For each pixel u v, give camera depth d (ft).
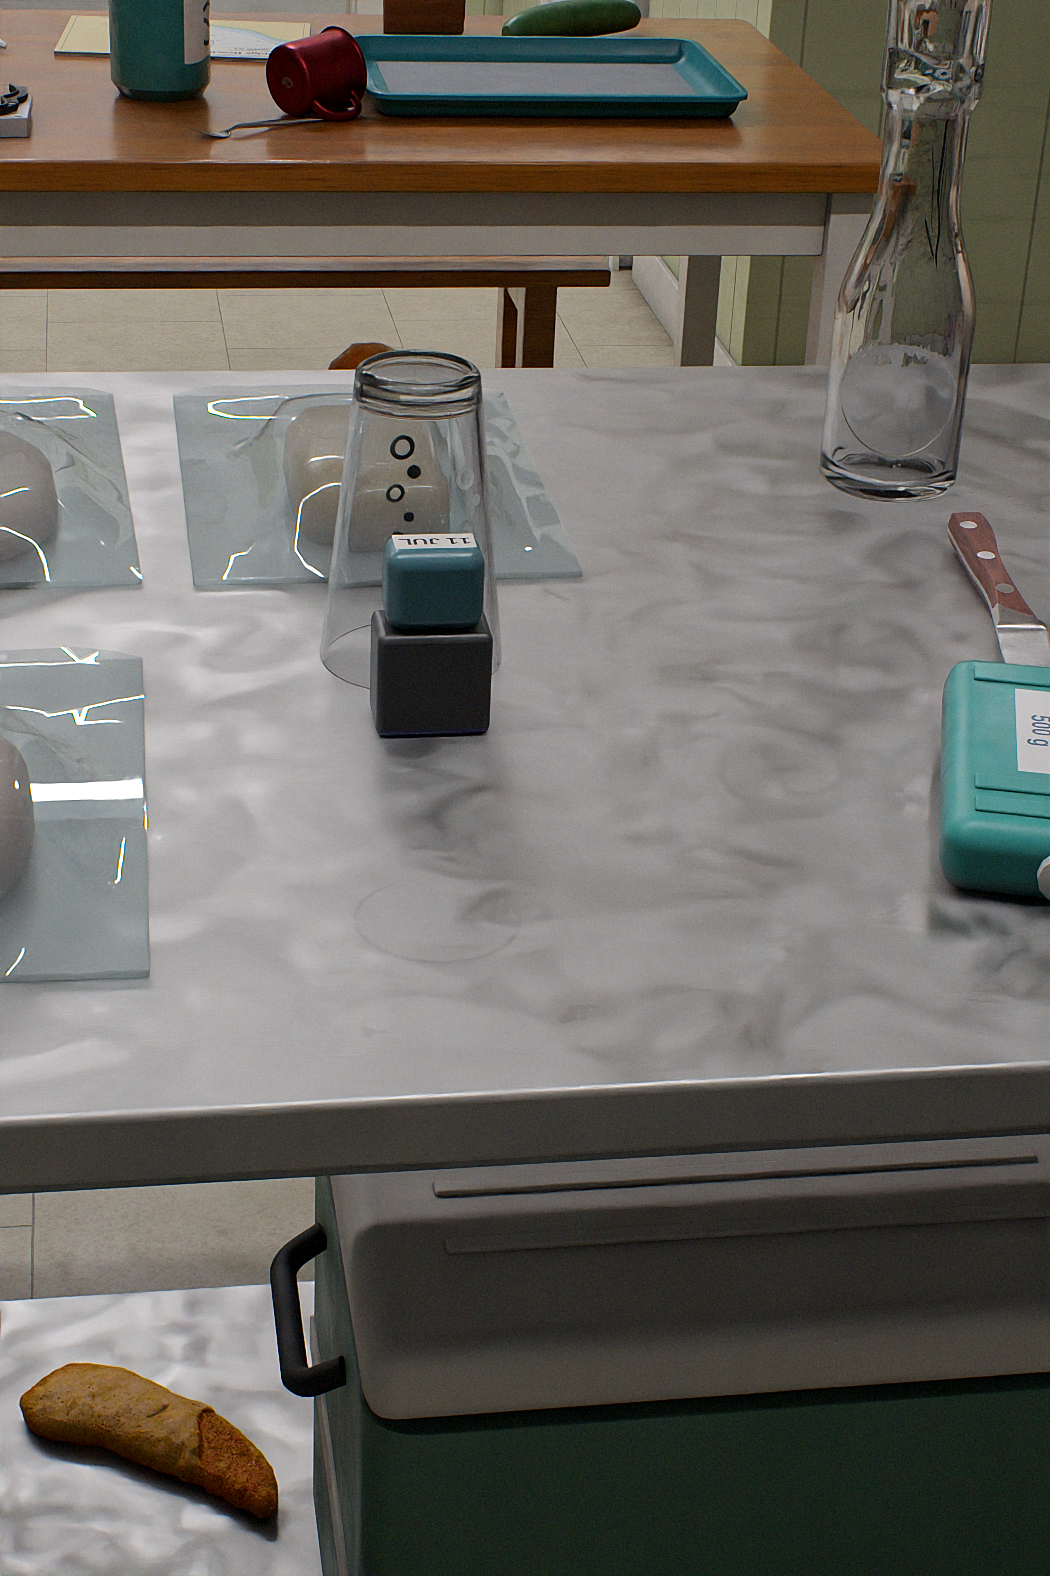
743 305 13.615
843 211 9.350
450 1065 3.083
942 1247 4.526
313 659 4.074
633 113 9.594
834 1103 3.117
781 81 10.300
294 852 3.524
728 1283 4.412
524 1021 3.175
